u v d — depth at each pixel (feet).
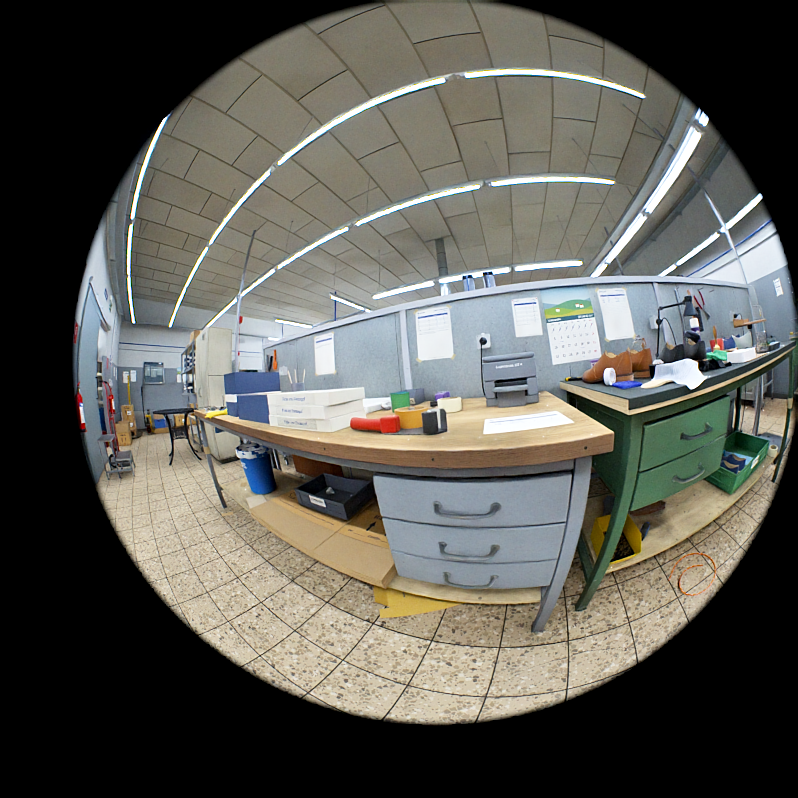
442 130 5.141
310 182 6.552
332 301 21.806
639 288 3.036
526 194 8.885
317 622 1.119
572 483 1.160
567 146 5.103
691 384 0.947
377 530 2.780
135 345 5.826
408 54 1.621
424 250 14.686
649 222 8.368
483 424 1.849
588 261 16.112
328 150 5.139
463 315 4.125
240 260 10.049
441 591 1.637
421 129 5.032
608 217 9.413
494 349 3.940
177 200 2.840
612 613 0.708
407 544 1.467
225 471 5.402
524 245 14.376
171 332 10.215
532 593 1.344
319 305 22.202
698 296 2.400
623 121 2.459
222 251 8.281
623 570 1.344
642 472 1.152
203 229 5.720
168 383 9.694
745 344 0.679
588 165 5.828
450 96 3.517
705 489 1.210
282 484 4.382
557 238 13.014
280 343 5.728
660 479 1.061
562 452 1.091
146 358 7.199
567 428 1.307
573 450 1.070
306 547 2.080
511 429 1.554
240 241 8.340
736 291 1.644
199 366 6.548
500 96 3.337
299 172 5.738
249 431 2.032
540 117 3.961
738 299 1.628
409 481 1.473
